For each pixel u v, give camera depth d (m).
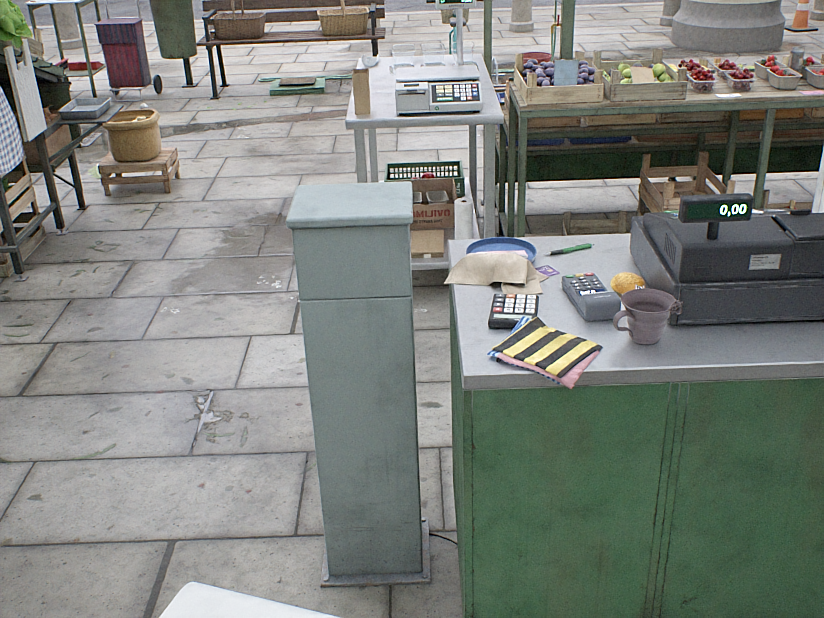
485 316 1.916
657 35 8.984
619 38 8.915
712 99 3.443
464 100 3.488
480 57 4.412
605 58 8.130
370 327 2.093
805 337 1.789
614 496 1.852
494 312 1.899
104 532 2.661
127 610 2.382
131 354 3.606
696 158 4.374
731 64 3.669
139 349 3.640
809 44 8.362
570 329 1.852
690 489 1.846
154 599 2.414
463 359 1.760
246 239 4.632
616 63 3.771
